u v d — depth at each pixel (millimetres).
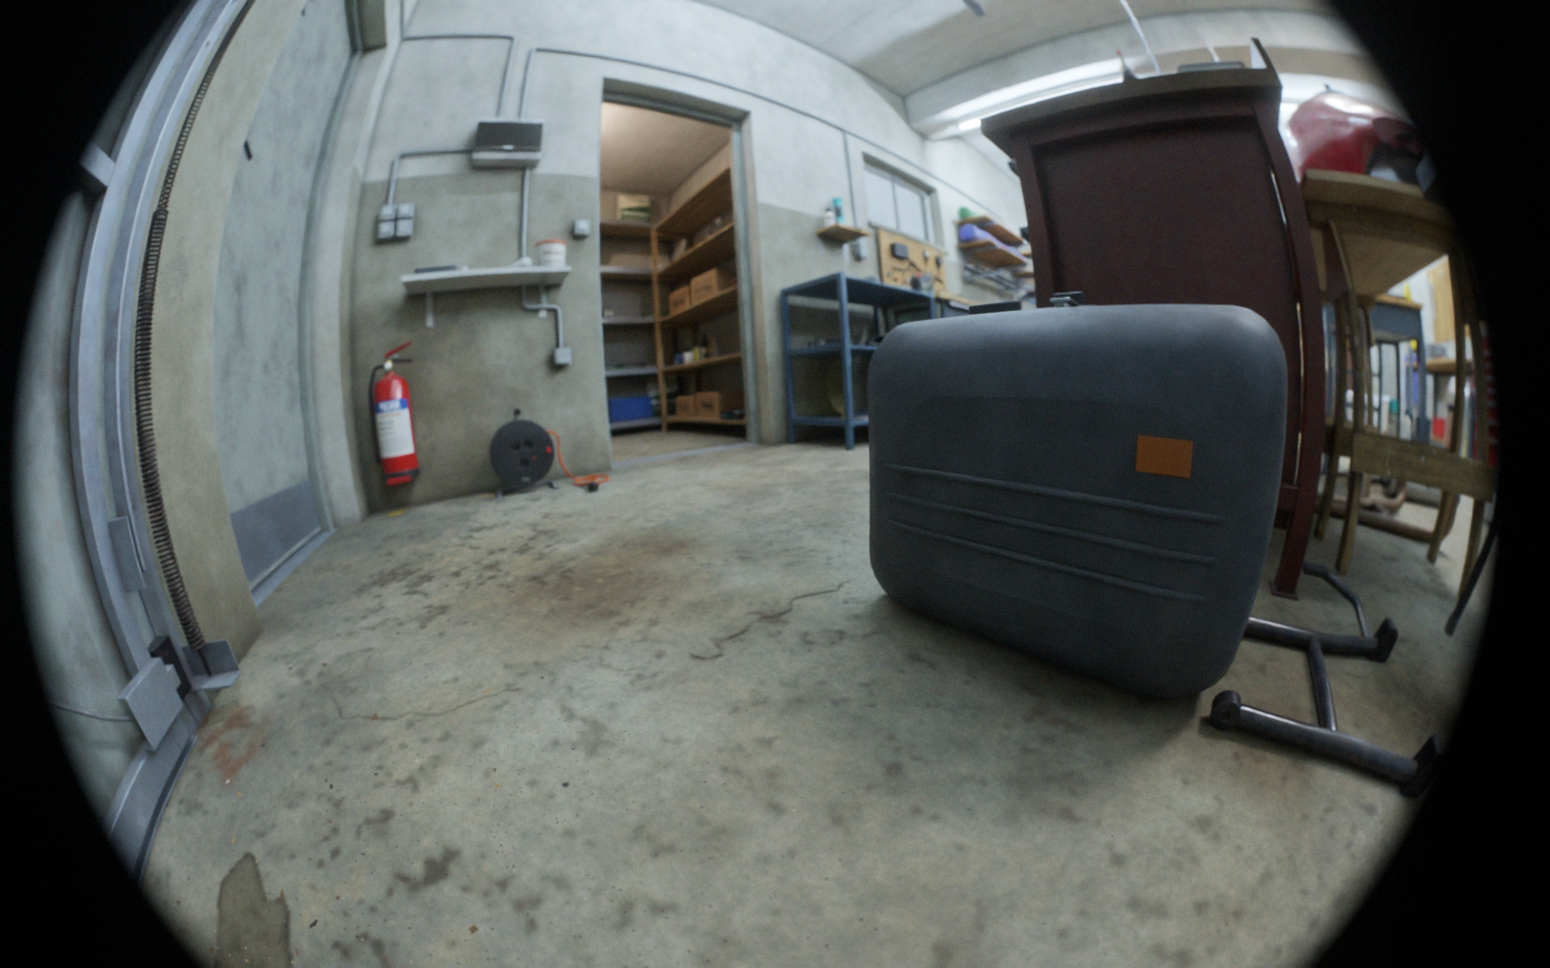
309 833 151
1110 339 284
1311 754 110
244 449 587
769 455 2047
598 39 1432
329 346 1015
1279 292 312
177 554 228
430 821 223
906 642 502
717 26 1761
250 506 596
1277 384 170
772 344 2308
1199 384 220
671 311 3435
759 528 995
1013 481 376
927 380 443
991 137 643
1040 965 105
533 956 135
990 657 442
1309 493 302
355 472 1176
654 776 318
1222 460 210
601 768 323
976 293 3532
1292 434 340
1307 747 116
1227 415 203
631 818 270
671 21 1606
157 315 168
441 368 1418
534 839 235
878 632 533
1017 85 1957
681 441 2873
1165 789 191
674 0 1571
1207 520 223
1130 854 154
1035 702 351
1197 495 230
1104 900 130
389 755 282
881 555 545
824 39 2067
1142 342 259
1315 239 347
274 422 759
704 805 287
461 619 582
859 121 2486
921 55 2132
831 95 2315
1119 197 513
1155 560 264
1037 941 123
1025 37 1644
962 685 404
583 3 1312
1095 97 426
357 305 1163
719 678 463
